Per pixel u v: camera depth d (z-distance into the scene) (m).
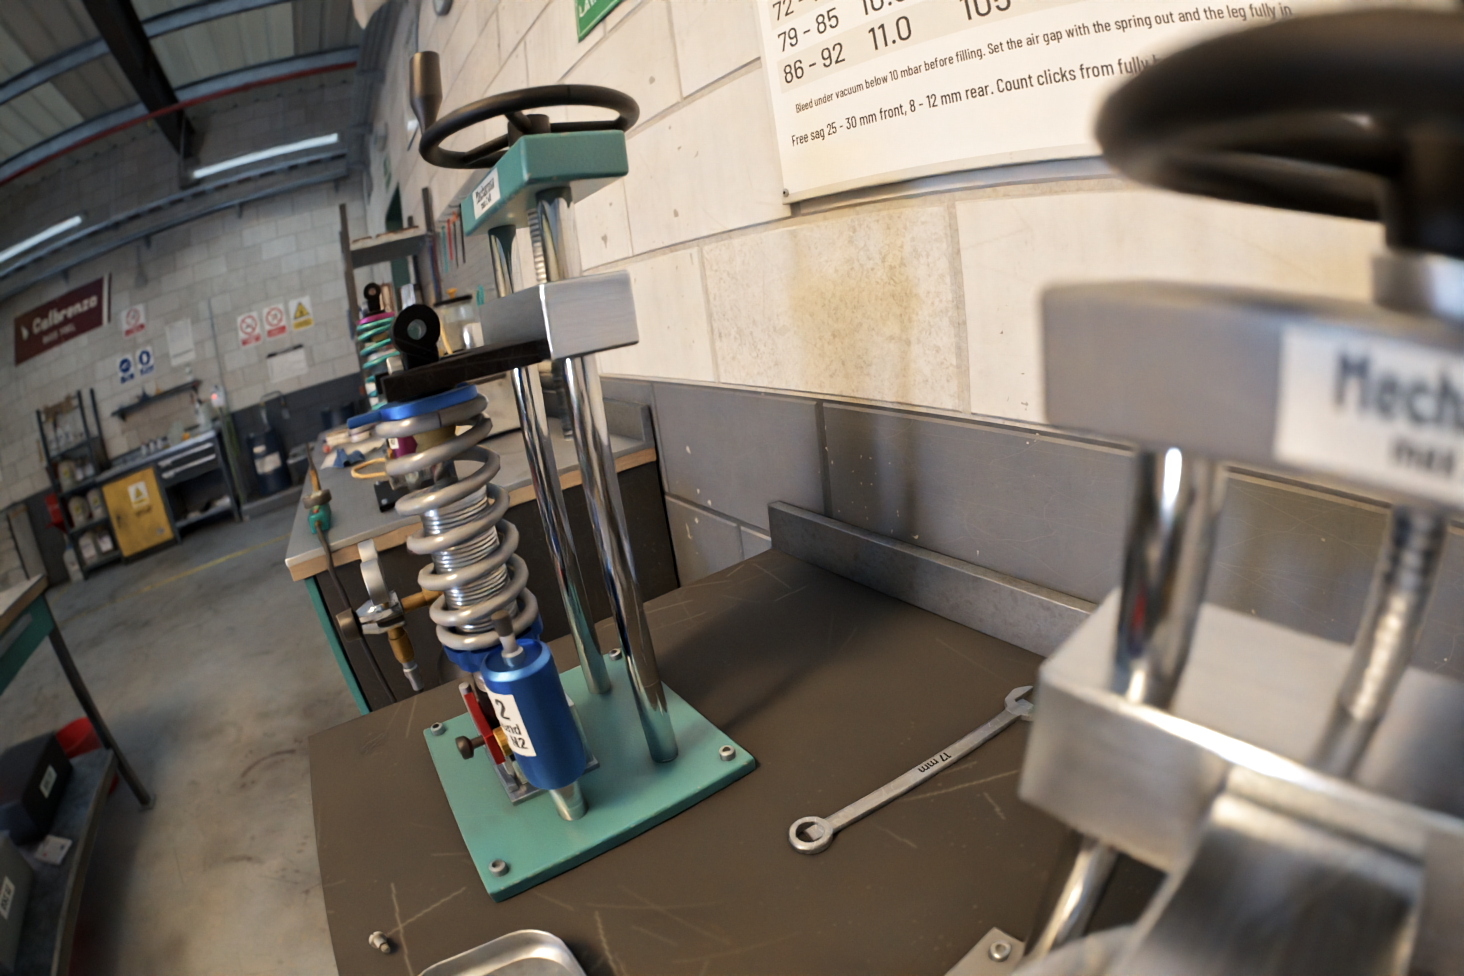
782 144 0.599
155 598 2.953
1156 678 0.117
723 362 0.833
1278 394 0.072
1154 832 0.109
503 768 0.430
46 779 0.800
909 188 0.512
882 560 0.663
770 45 0.556
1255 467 0.079
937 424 0.578
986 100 0.404
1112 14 0.291
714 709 0.524
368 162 4.107
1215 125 0.050
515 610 0.411
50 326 3.089
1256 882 0.070
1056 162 0.392
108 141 2.929
